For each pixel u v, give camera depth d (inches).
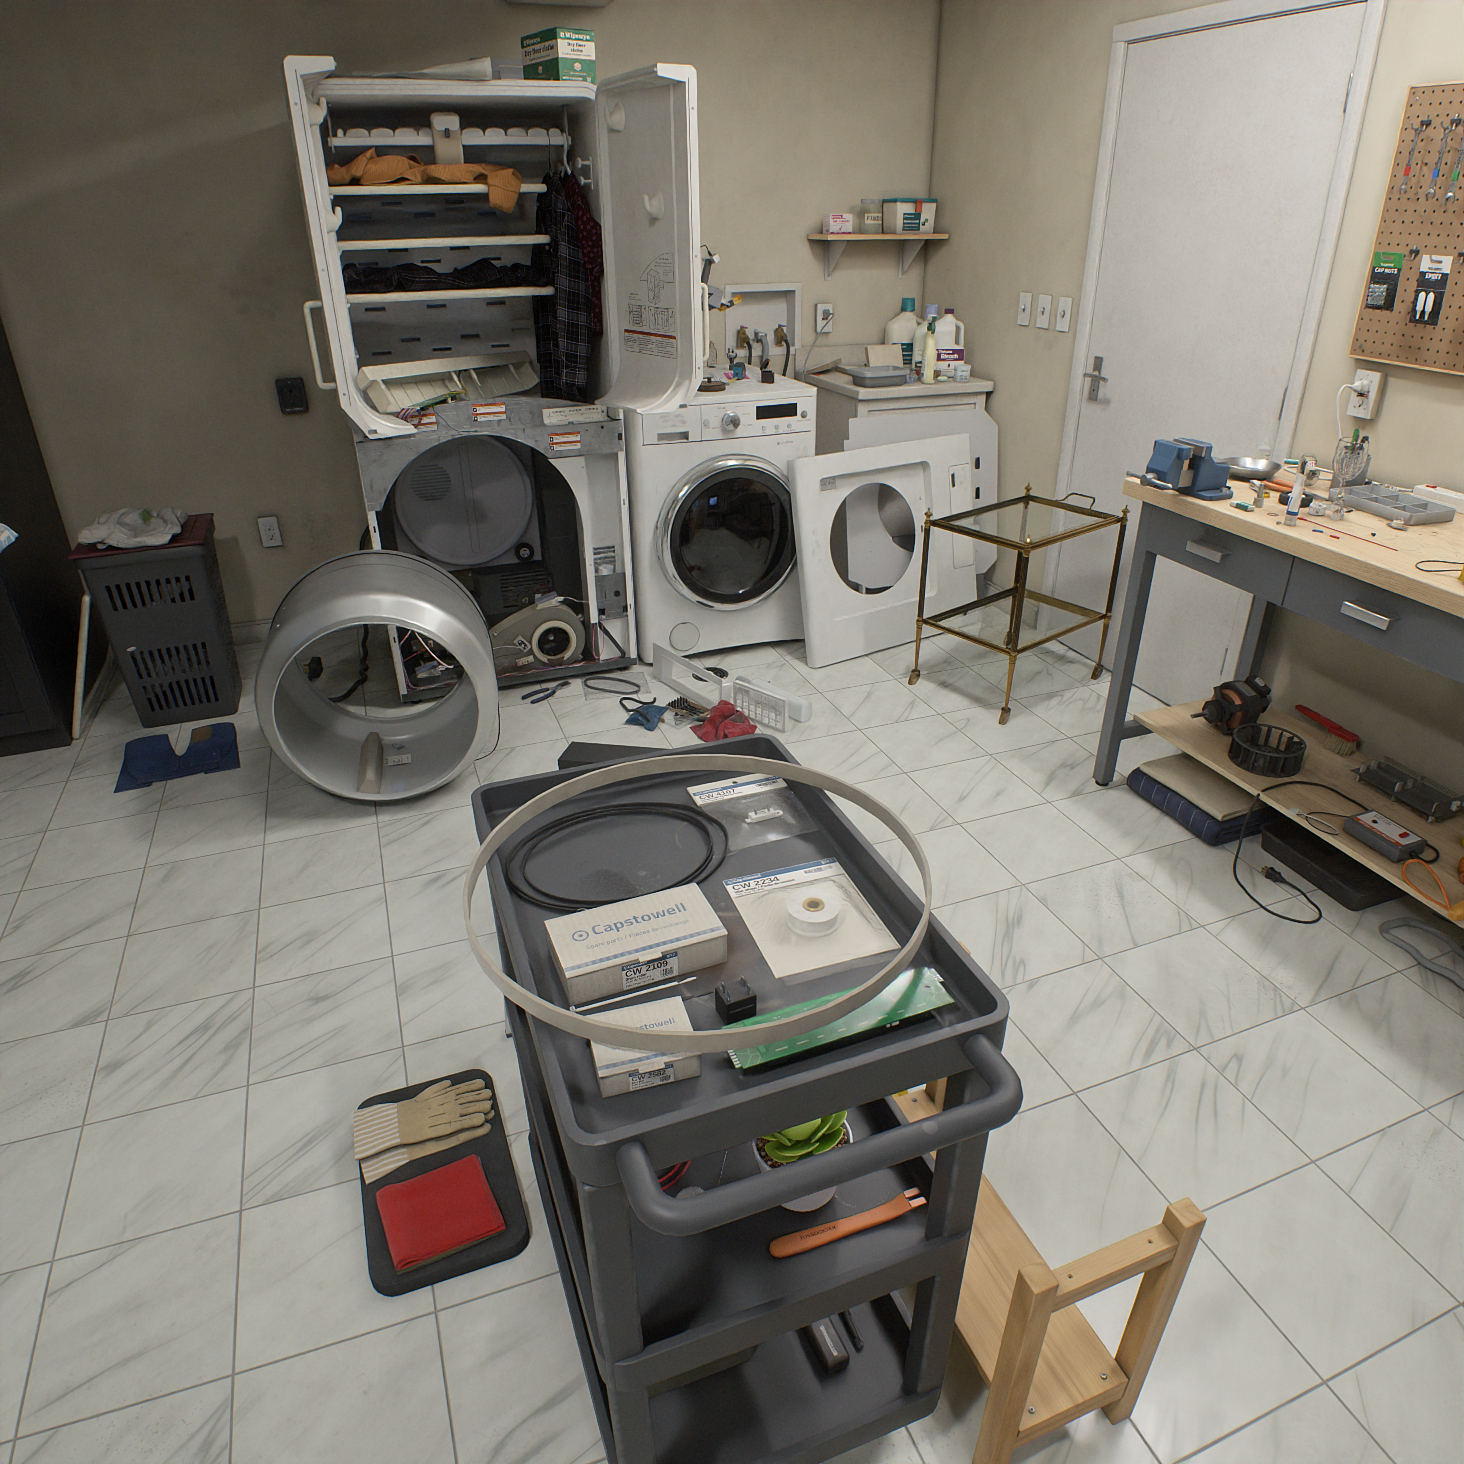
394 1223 62.83
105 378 133.18
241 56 122.75
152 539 117.62
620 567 141.87
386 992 85.51
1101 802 112.09
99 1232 64.49
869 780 116.92
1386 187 90.73
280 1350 57.73
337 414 146.16
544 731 128.50
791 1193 31.04
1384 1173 67.84
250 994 85.22
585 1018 35.78
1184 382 120.42
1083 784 115.64
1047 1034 80.57
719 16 140.43
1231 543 90.44
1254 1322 58.71
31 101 116.88
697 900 43.32
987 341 156.07
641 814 52.55
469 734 120.23
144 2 116.64
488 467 145.32
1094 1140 71.14
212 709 132.00
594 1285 35.99
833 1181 31.52
